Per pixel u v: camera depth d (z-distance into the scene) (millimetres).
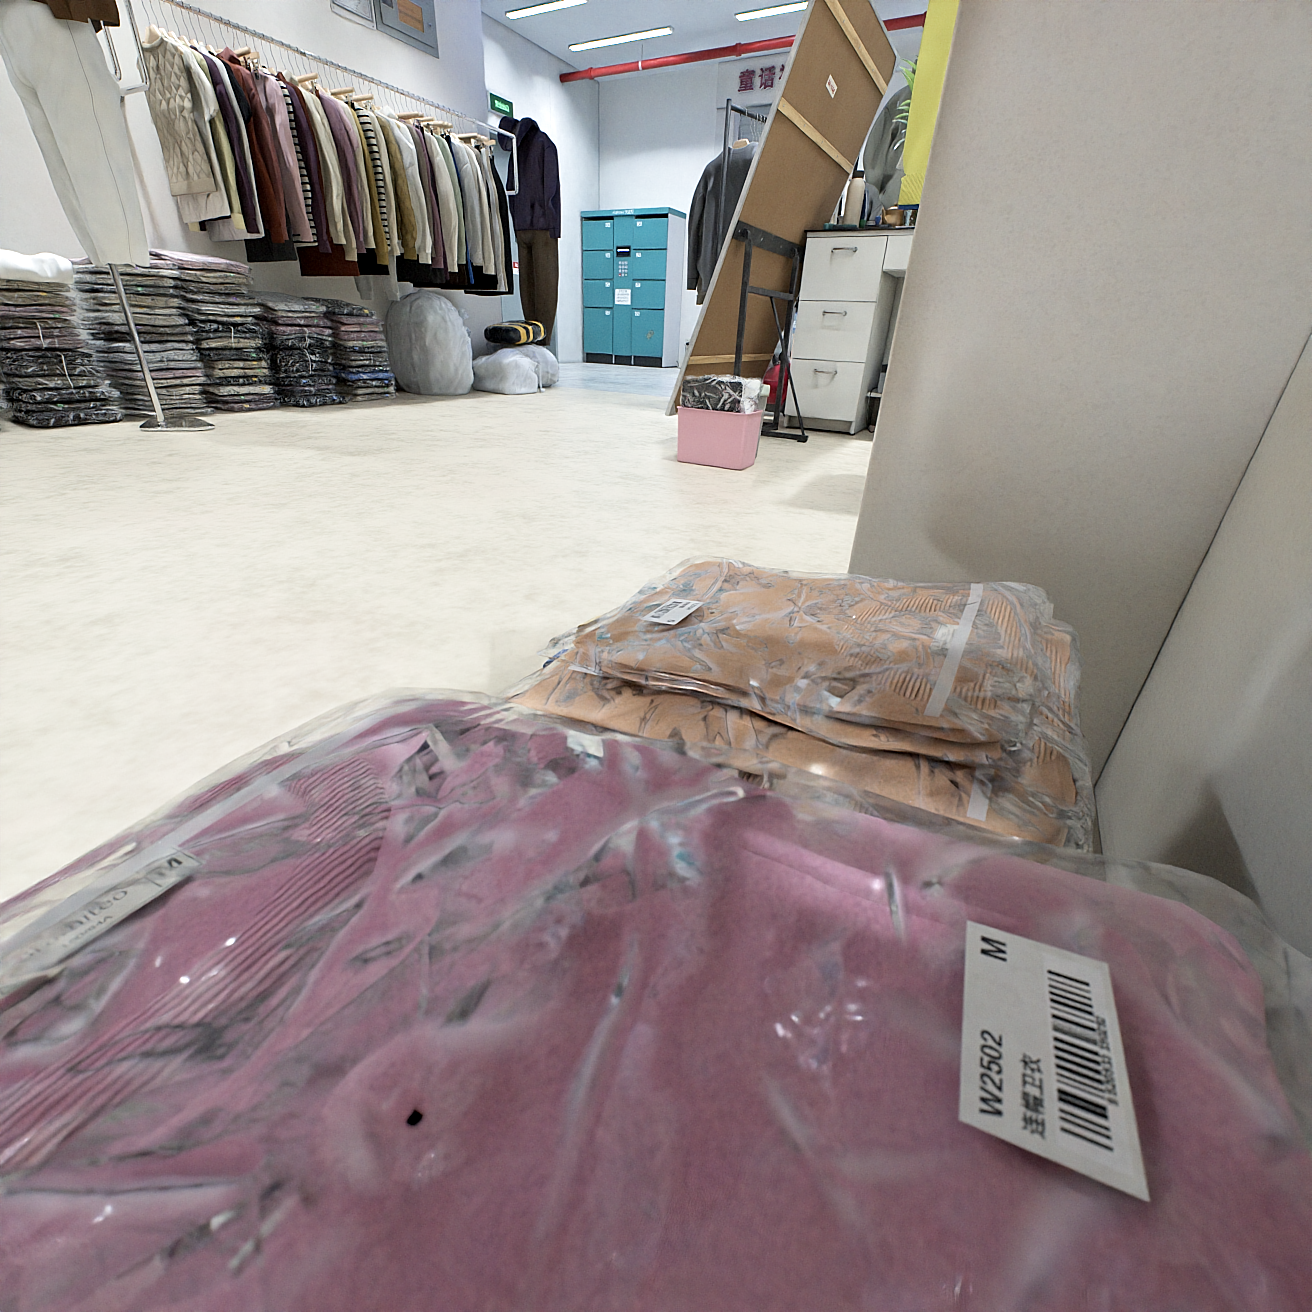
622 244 7423
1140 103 493
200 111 2653
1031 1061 125
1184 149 491
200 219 2935
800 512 1779
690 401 2250
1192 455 560
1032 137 530
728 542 1501
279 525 1486
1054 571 650
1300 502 437
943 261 593
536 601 1140
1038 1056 126
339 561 1285
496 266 4232
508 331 4574
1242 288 505
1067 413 593
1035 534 645
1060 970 143
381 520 1554
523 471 2125
